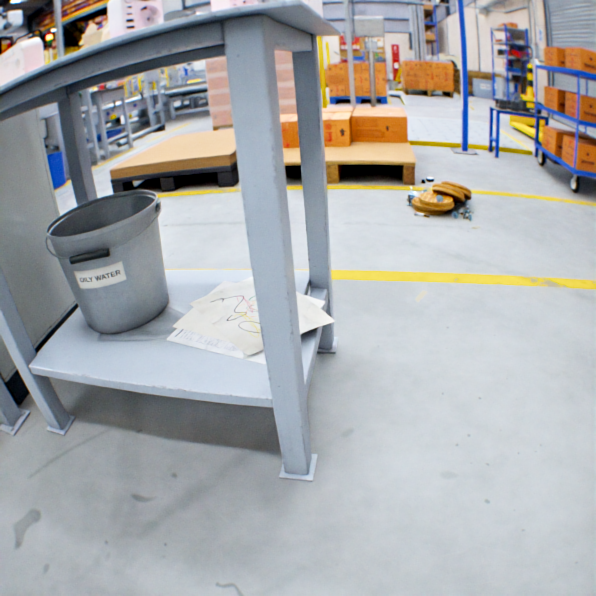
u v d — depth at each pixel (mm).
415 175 2598
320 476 828
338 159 2444
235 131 483
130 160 2849
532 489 715
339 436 917
